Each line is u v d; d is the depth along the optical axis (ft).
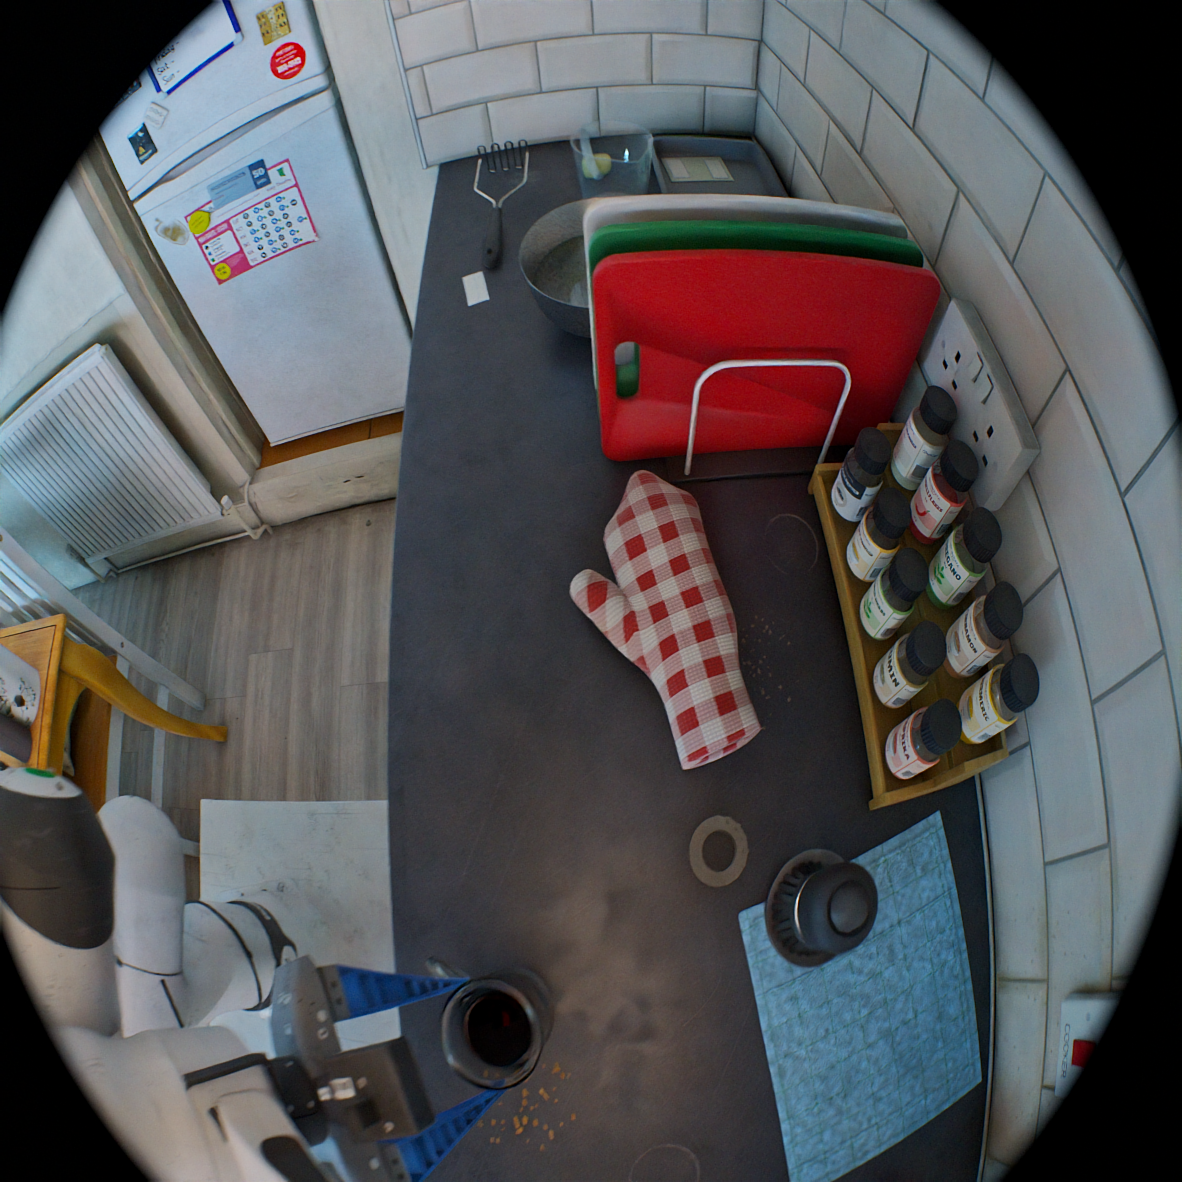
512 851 1.690
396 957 1.599
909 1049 1.336
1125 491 0.819
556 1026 1.507
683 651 1.662
